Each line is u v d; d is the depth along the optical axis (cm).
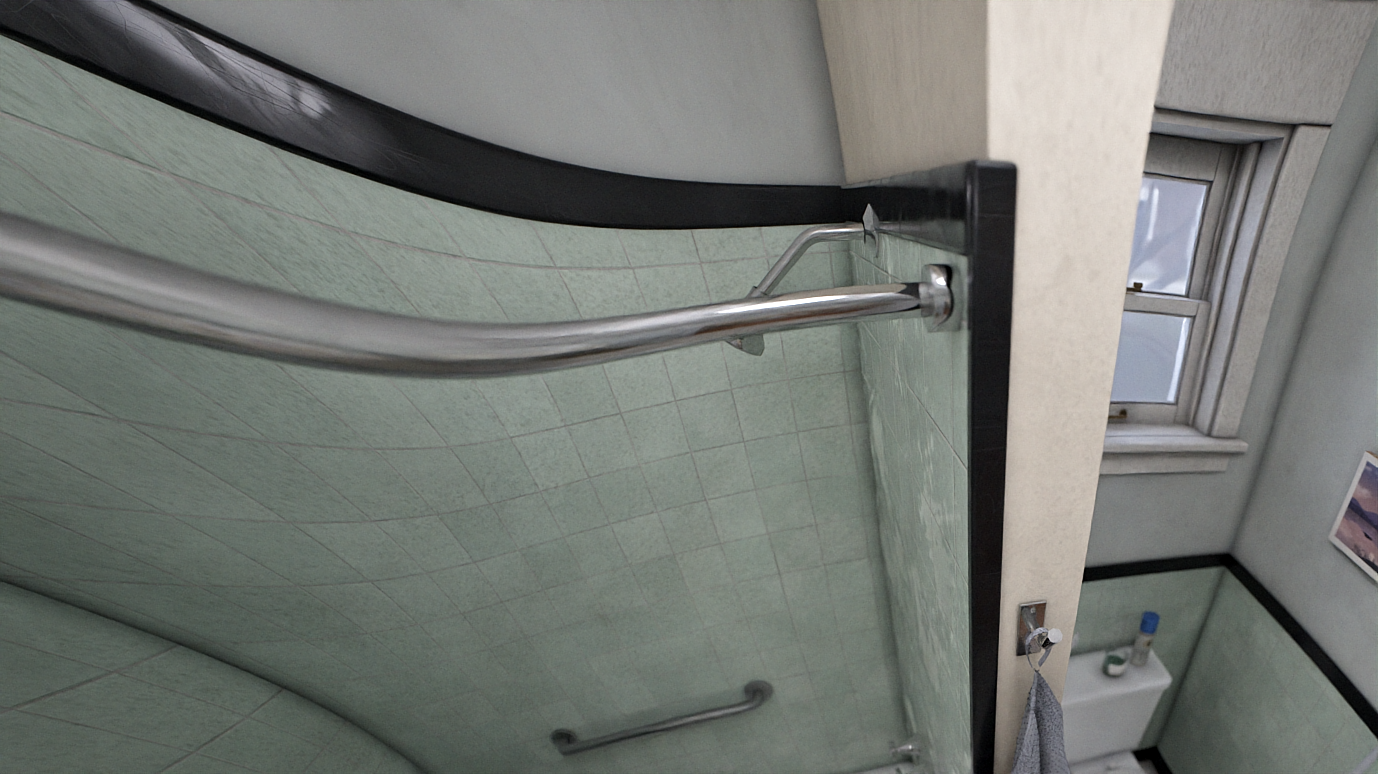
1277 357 113.2
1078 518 44.8
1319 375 108.8
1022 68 21.1
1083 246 27.5
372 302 65.1
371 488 78.3
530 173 60.4
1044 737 61.5
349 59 56.2
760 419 95.4
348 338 23.7
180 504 76.3
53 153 58.8
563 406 79.3
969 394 34.1
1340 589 125.8
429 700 111.4
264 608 87.4
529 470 84.8
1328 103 76.9
